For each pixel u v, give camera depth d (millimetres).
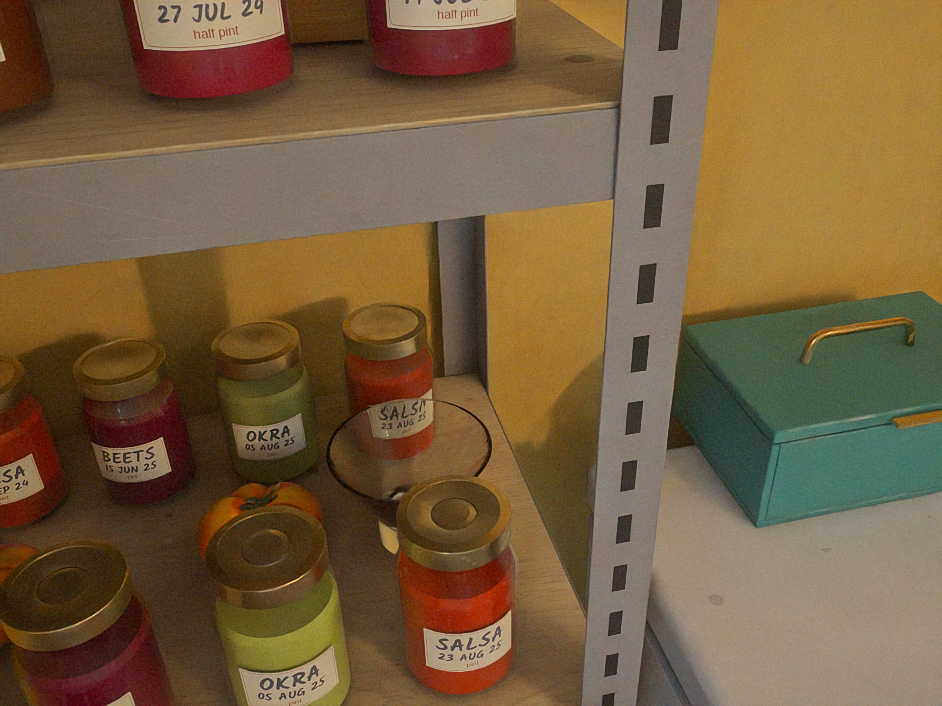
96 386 699
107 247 346
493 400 979
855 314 906
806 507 809
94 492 784
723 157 887
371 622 657
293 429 759
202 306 841
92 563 530
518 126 359
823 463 783
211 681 617
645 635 794
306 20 438
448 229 838
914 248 1005
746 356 847
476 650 571
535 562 703
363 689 609
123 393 704
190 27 346
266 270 837
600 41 446
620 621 535
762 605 735
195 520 752
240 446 760
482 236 818
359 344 742
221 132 346
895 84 889
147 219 344
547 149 367
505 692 604
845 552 782
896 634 708
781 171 911
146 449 731
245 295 845
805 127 891
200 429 857
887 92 892
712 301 978
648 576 520
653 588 762
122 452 726
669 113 369
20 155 330
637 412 451
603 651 547
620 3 782
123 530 744
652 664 786
